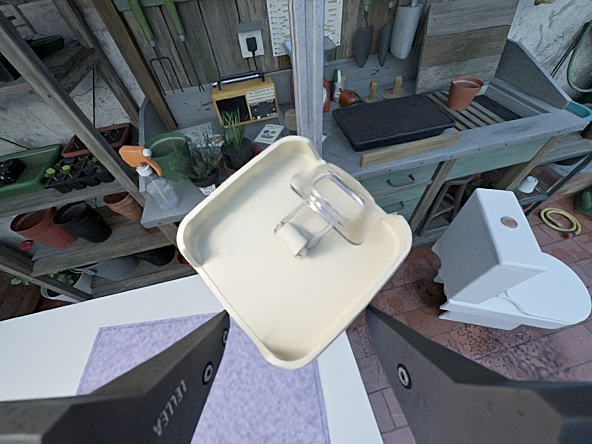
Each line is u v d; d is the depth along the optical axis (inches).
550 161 43.15
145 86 33.66
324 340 3.46
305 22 8.51
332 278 4.42
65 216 40.56
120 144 34.62
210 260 4.60
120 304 21.74
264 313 4.25
